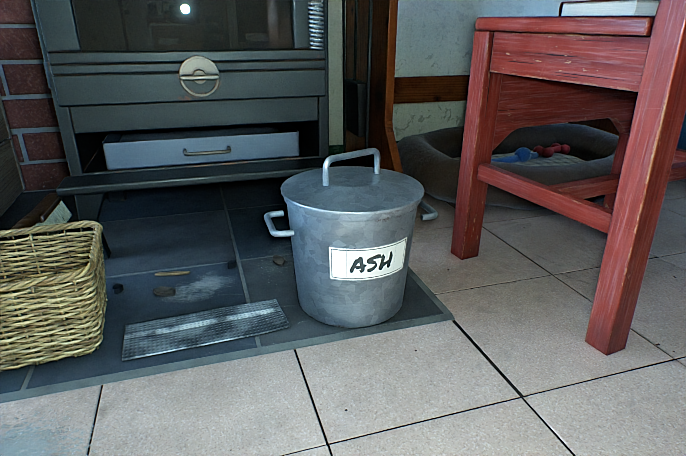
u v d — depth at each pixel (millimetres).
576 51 667
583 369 668
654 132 578
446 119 1620
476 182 907
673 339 732
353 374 657
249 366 670
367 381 644
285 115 925
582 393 625
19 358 644
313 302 749
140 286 858
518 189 811
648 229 632
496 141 909
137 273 903
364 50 1276
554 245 1036
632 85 604
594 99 980
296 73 877
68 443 548
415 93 1527
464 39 1529
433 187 1194
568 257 984
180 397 615
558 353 700
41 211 1017
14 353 675
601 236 1081
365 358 688
